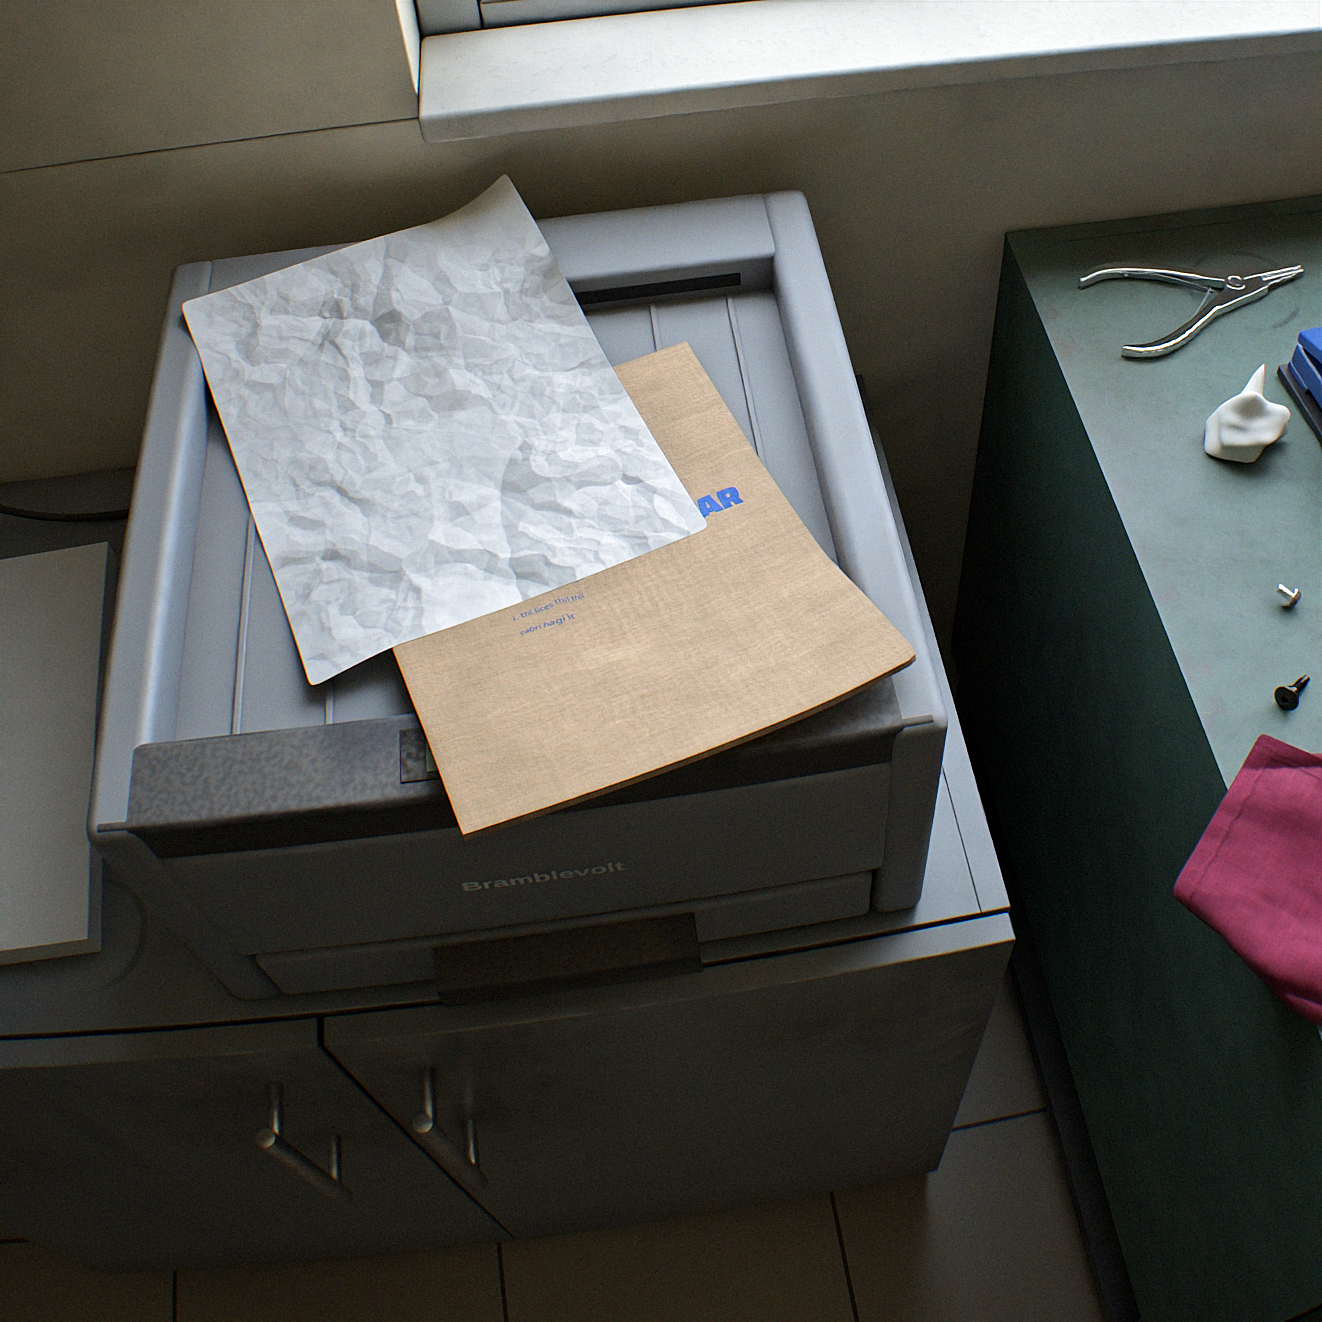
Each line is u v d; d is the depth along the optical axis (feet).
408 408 2.628
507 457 2.555
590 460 2.554
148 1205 3.110
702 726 2.038
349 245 2.843
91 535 3.188
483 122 2.751
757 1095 3.048
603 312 2.848
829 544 2.458
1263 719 2.448
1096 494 2.925
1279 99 3.241
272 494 2.492
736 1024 2.646
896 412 3.757
